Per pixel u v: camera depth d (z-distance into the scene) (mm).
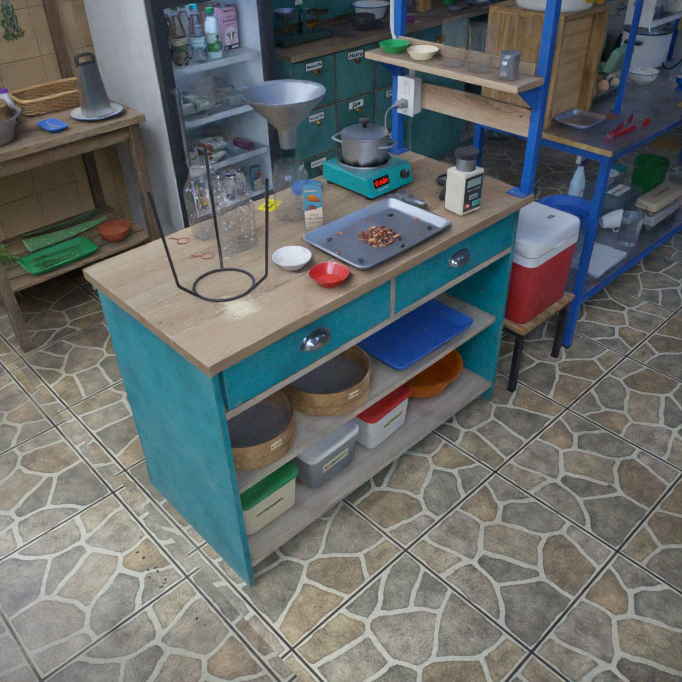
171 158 3000
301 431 1910
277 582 1956
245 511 1891
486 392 2547
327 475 2113
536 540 2051
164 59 2724
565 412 2503
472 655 1765
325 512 2157
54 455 2388
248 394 1577
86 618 1876
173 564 2013
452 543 2050
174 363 1601
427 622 1844
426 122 4165
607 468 2276
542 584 1929
